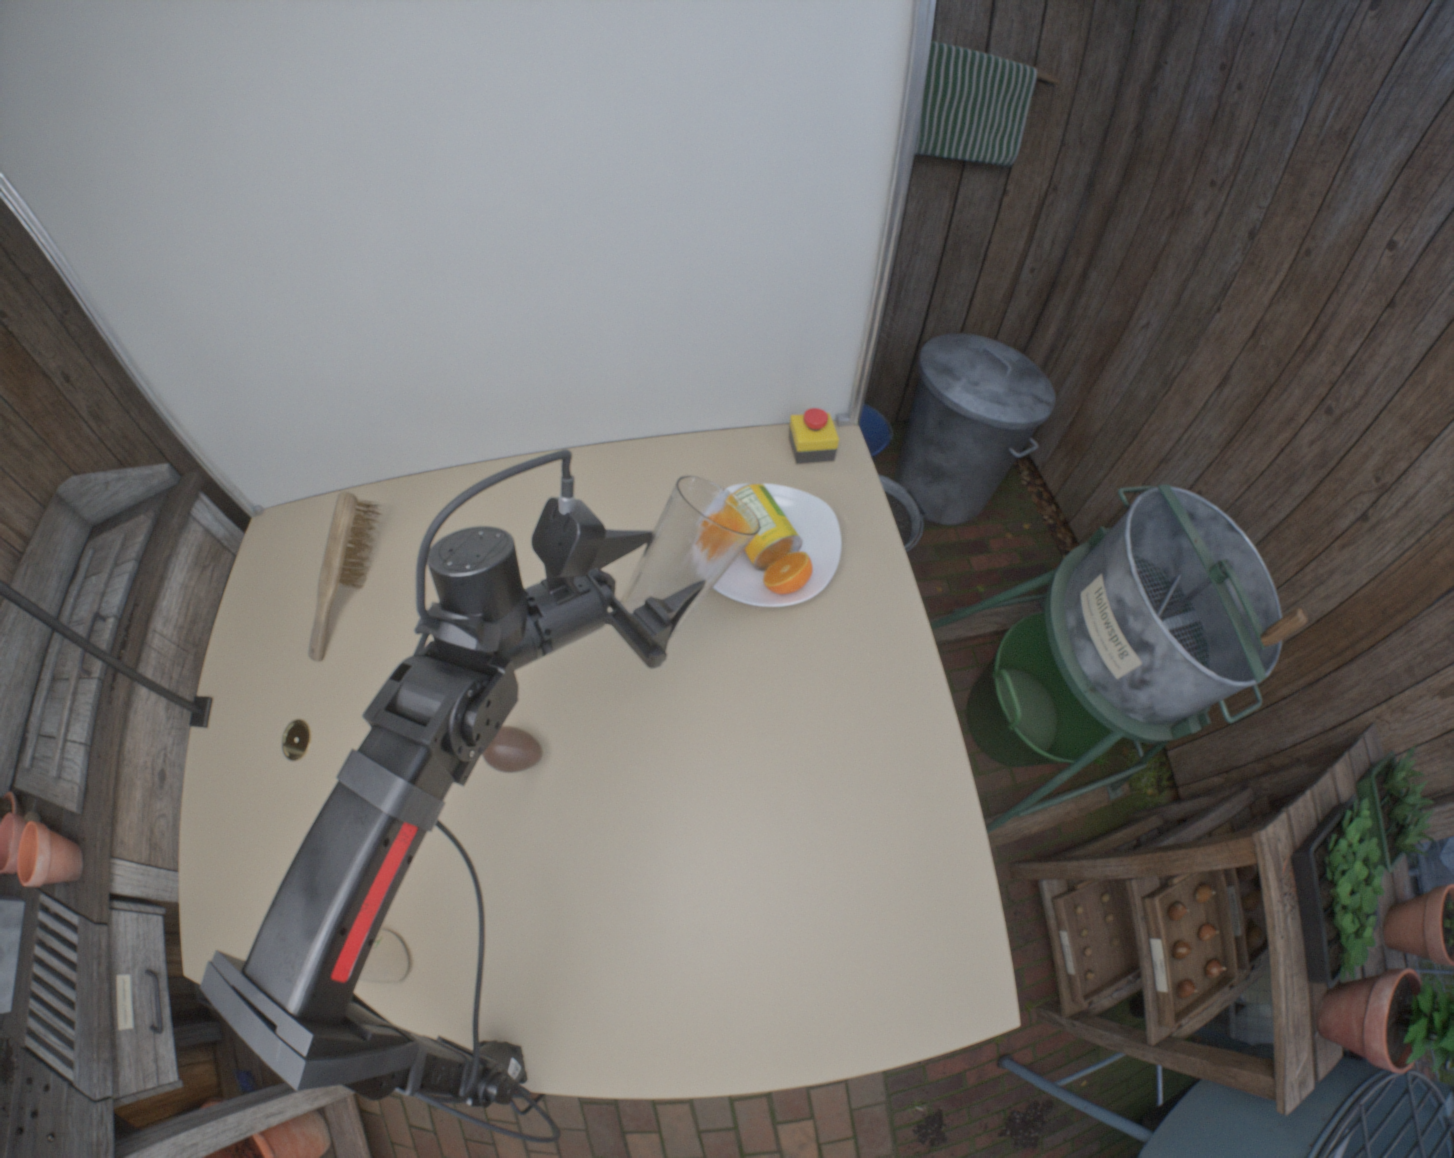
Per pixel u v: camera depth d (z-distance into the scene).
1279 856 0.370
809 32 0.352
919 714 0.622
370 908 0.200
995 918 0.483
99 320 0.311
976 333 1.531
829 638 0.679
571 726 0.615
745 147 0.476
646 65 0.373
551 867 0.523
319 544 0.767
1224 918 0.556
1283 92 0.323
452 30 0.276
